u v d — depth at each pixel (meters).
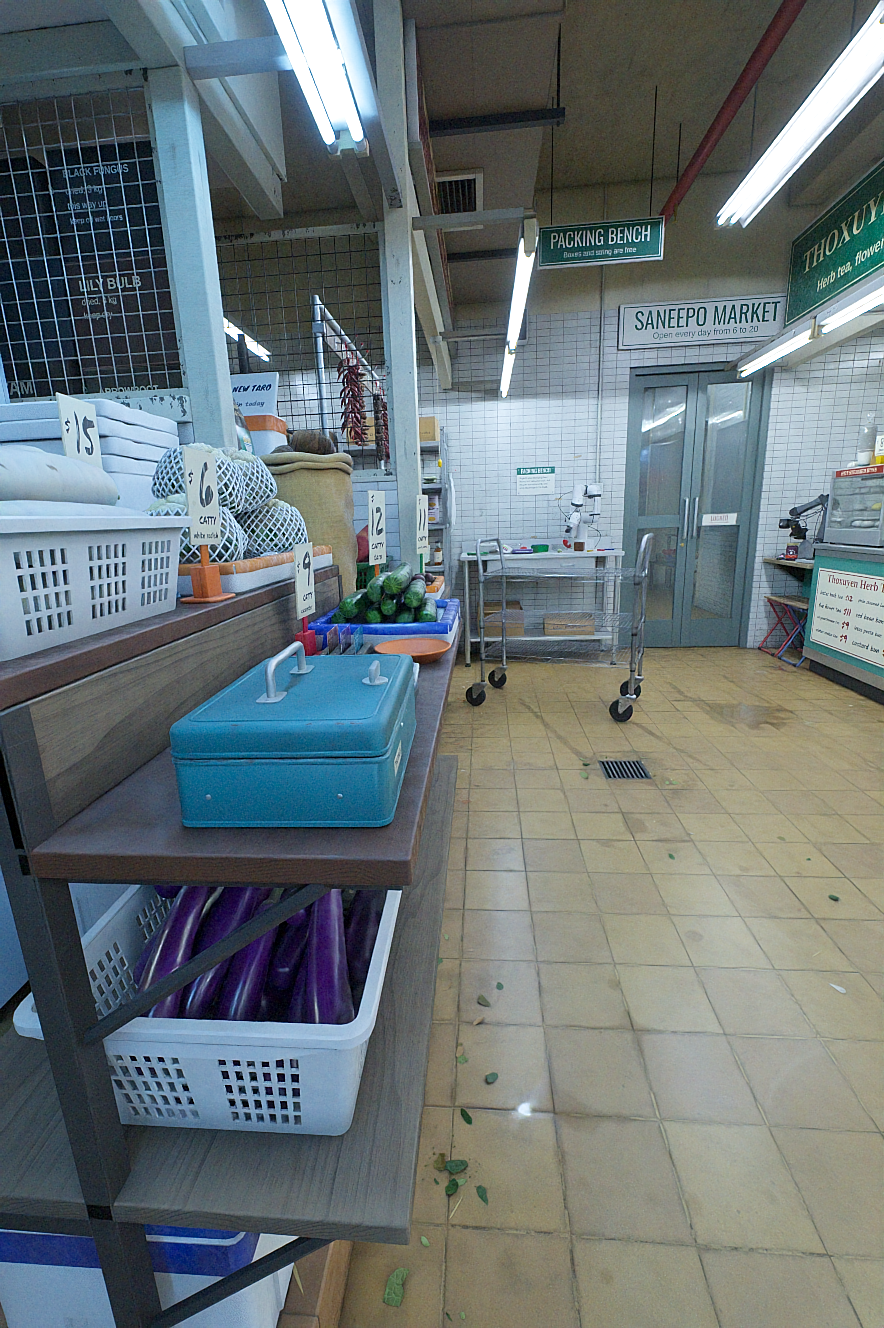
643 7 2.664
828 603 3.775
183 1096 0.598
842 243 3.479
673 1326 0.832
